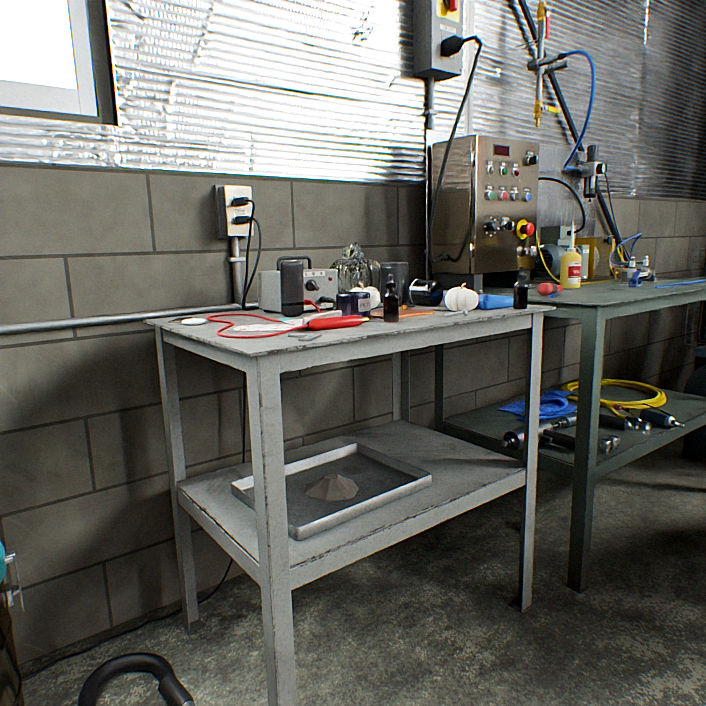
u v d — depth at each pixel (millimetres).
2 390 1239
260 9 1474
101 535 1416
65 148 1247
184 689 1206
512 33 2072
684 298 1707
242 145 1497
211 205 1468
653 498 2109
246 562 1059
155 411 1455
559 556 1741
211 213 1471
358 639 1400
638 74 2635
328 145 1659
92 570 1415
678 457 2492
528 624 1437
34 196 1224
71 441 1341
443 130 1931
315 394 1759
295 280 1266
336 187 1697
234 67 1453
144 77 1325
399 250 1886
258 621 1477
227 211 1437
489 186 1678
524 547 1448
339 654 1350
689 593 1544
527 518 1436
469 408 2228
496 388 2316
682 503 2064
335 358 994
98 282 1327
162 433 1475
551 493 2174
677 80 2867
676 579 1609
